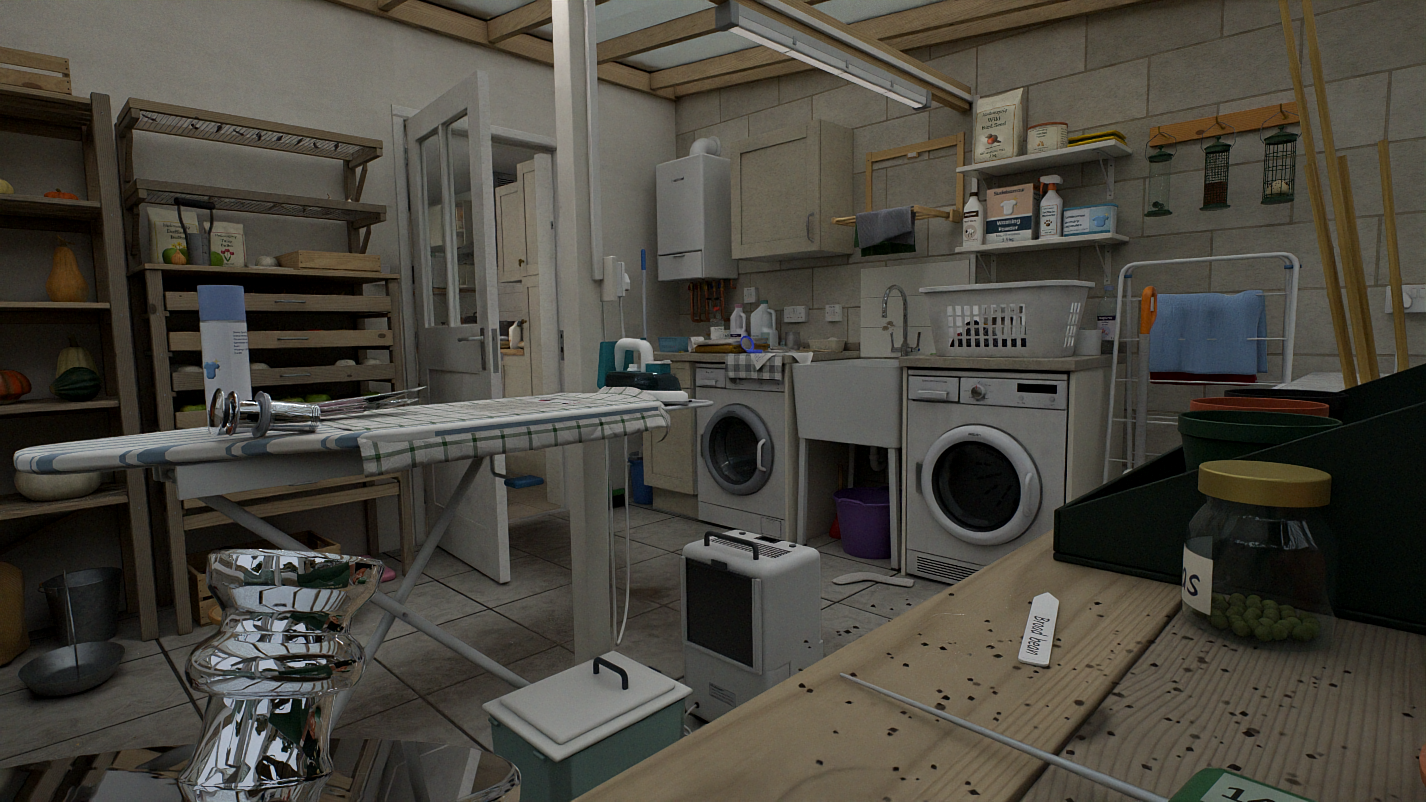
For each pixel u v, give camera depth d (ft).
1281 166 8.101
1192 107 8.642
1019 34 9.975
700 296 14.788
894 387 9.573
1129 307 8.681
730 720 0.953
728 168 13.627
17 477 7.548
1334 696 0.988
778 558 5.620
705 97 14.253
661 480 13.041
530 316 15.768
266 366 8.661
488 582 9.705
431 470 11.267
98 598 7.875
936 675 1.067
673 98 14.672
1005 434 8.506
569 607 8.767
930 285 11.176
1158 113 8.892
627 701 4.242
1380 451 1.191
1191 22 8.583
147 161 8.841
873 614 8.394
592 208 5.804
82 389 7.632
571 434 4.188
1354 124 7.650
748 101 13.486
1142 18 8.932
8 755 5.828
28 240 8.129
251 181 9.629
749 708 0.983
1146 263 8.444
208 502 3.342
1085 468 8.390
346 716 6.322
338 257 9.128
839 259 12.340
